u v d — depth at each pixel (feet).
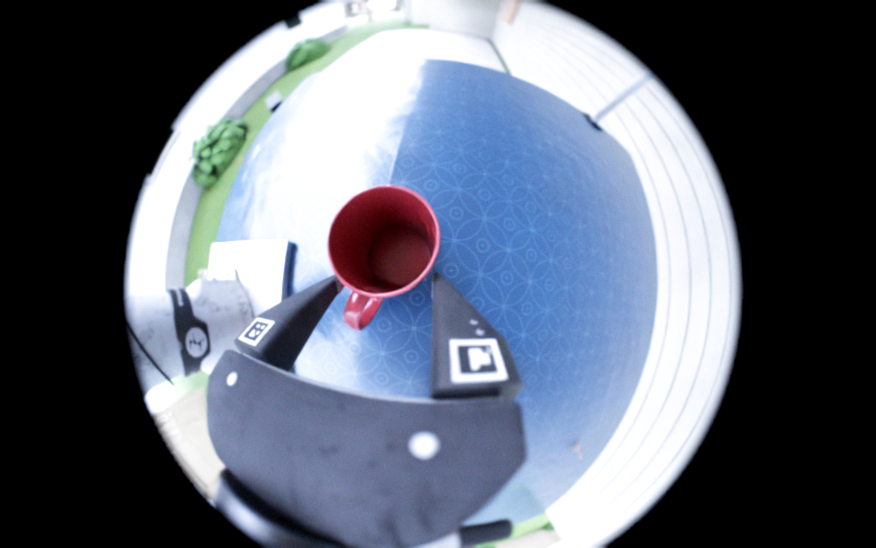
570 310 0.742
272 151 0.602
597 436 0.834
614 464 0.723
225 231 0.588
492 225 0.704
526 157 0.713
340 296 0.667
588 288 0.751
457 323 0.250
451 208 0.691
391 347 0.685
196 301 0.266
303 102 0.593
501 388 0.165
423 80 0.660
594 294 0.756
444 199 0.688
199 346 0.234
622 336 0.796
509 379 0.165
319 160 0.639
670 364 0.641
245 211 0.604
